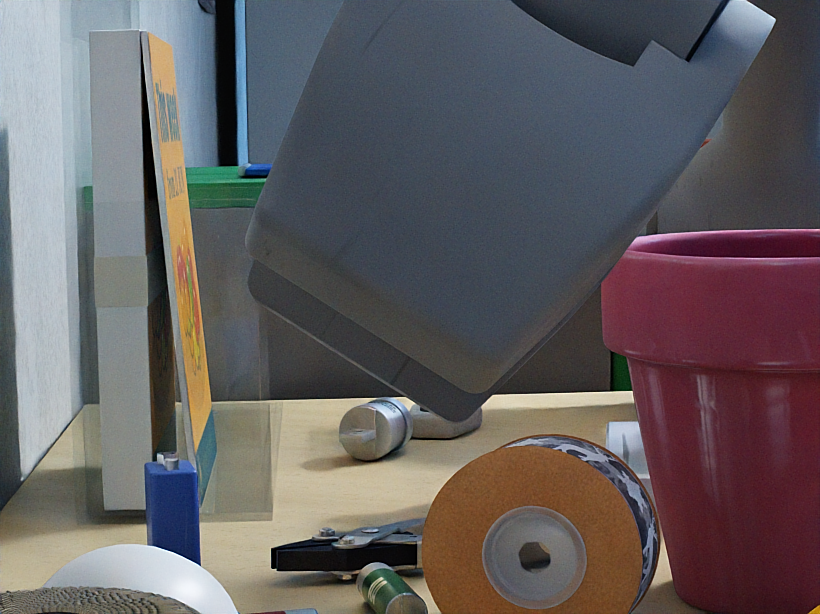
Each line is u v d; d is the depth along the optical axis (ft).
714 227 2.837
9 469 3.046
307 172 1.321
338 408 3.838
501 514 1.984
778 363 2.001
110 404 2.750
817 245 2.412
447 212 1.318
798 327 1.991
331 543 2.356
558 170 1.327
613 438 3.062
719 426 2.076
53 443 3.575
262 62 10.057
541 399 3.911
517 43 1.355
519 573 1.987
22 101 3.275
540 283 1.313
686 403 2.100
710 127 1.366
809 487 2.055
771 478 2.063
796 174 2.795
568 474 1.960
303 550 2.336
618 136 1.341
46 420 3.490
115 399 2.750
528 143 1.329
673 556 2.210
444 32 1.347
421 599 2.109
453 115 1.329
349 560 2.341
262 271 1.498
